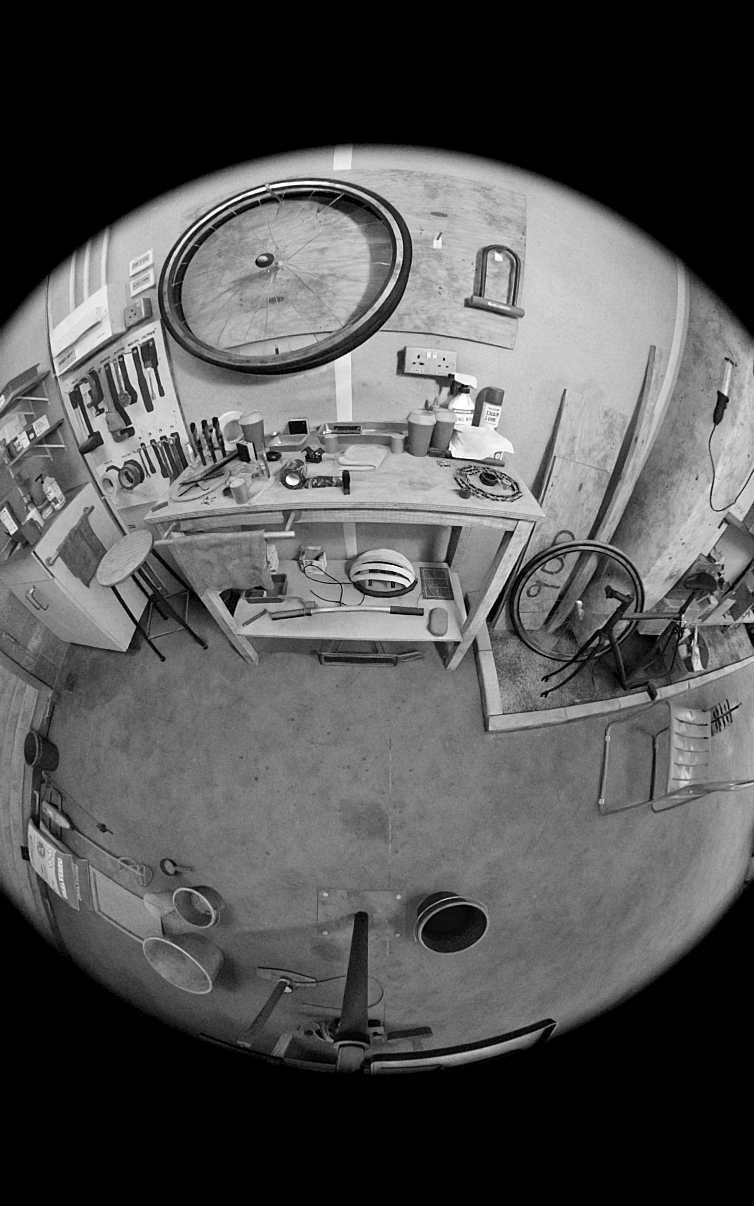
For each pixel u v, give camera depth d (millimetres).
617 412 620
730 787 233
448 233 253
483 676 1239
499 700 1165
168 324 369
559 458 786
